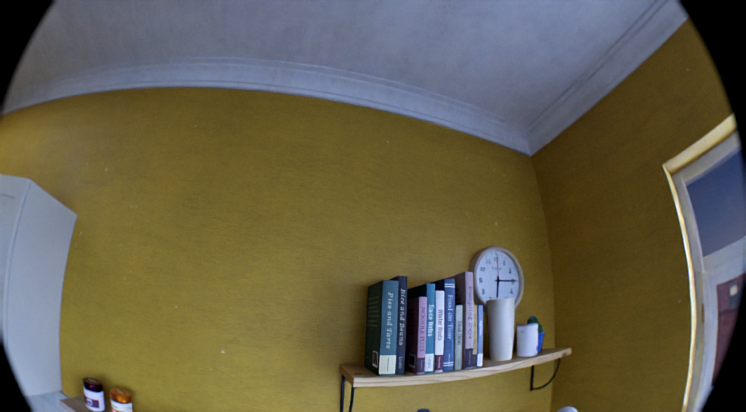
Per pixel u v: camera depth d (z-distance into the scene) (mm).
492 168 1140
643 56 490
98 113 743
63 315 481
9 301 212
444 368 623
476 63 895
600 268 783
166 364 585
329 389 696
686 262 397
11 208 266
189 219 749
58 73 594
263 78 963
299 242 821
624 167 694
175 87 883
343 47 886
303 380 687
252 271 756
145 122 801
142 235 685
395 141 1042
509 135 1215
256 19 738
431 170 1039
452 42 821
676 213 456
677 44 300
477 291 872
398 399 729
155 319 620
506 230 1044
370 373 605
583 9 515
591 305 792
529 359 664
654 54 437
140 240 678
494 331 759
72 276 543
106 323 552
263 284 752
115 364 518
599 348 695
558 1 533
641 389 438
